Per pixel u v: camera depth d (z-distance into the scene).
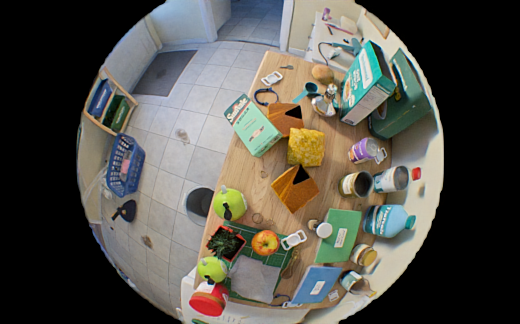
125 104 1.366
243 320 0.428
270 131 0.449
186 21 1.309
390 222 0.325
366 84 0.353
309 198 0.461
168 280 1.169
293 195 0.458
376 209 0.430
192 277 0.544
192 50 1.730
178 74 1.642
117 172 1.403
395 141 0.518
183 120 1.522
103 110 0.990
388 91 0.302
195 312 0.424
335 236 0.423
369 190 0.409
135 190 1.341
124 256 1.166
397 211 0.318
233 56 1.691
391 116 0.390
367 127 0.552
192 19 1.286
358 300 0.287
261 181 0.510
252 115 0.477
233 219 0.421
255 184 0.508
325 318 0.354
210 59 1.686
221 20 1.740
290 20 1.192
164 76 1.644
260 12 1.965
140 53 1.455
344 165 0.522
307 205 0.496
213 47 1.736
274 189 0.456
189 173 1.421
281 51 1.716
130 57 1.282
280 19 1.907
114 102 1.325
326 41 0.765
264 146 0.456
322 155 0.485
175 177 1.411
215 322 0.409
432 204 0.189
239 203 0.422
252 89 0.574
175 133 1.494
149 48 1.575
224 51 1.713
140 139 1.483
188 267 1.232
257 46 1.732
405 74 0.263
